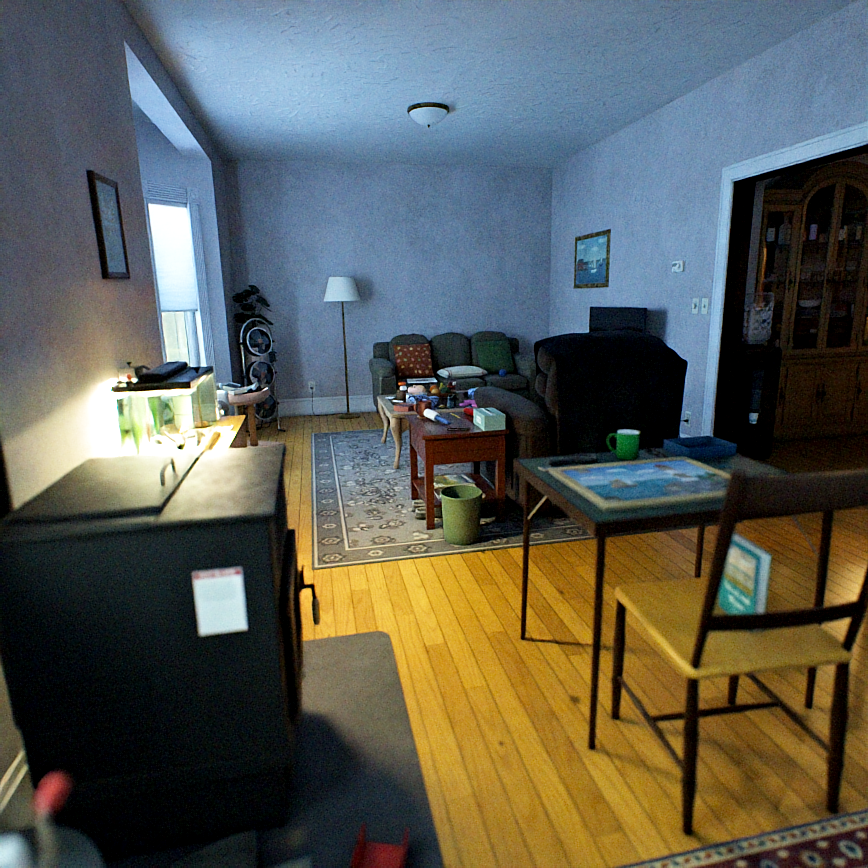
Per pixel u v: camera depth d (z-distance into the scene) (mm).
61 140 1980
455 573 2801
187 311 5183
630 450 2070
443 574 2793
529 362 6224
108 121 2482
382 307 6653
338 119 4755
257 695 1346
